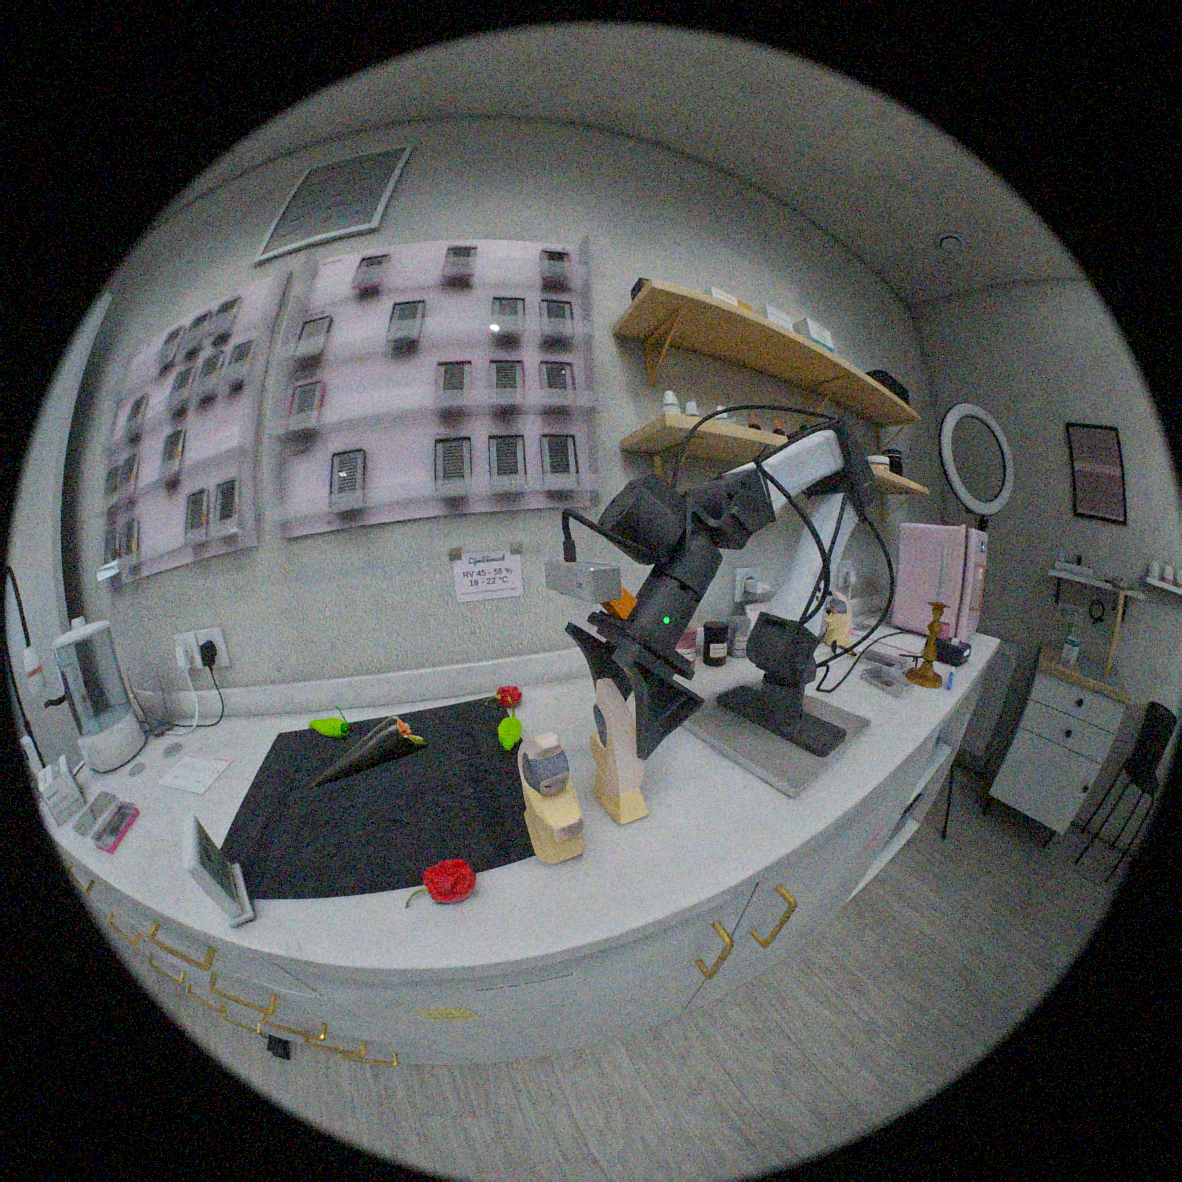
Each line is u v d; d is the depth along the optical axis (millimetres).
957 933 344
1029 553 739
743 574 758
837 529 345
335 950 127
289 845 211
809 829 256
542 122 278
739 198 525
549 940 179
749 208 544
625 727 302
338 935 141
